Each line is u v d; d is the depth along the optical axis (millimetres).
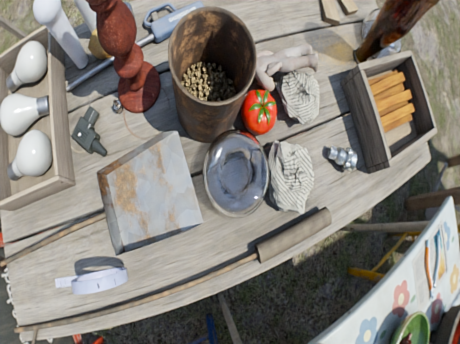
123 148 359
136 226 335
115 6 210
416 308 345
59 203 345
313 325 1008
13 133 324
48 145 321
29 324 309
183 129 363
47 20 255
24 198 306
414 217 1073
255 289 1048
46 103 338
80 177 351
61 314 315
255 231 337
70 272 327
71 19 1307
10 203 300
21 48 346
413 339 319
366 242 1062
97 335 1009
